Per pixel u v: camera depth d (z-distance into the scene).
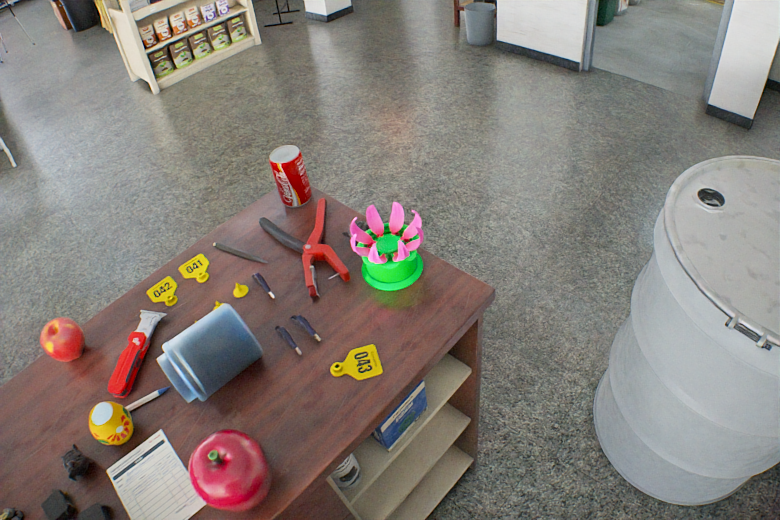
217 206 2.468
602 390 1.486
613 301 1.890
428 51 3.812
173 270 0.881
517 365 1.704
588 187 2.436
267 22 4.704
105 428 0.574
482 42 3.837
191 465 0.499
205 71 3.866
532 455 1.446
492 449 1.471
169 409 0.659
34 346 1.787
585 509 1.297
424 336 0.755
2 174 2.910
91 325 0.780
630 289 1.929
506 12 3.553
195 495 0.560
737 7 2.464
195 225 2.362
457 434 1.142
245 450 0.513
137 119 3.314
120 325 0.781
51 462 0.578
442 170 2.597
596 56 3.648
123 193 2.613
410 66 3.609
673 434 1.086
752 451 0.981
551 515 1.294
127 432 0.602
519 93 3.210
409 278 0.836
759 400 0.849
